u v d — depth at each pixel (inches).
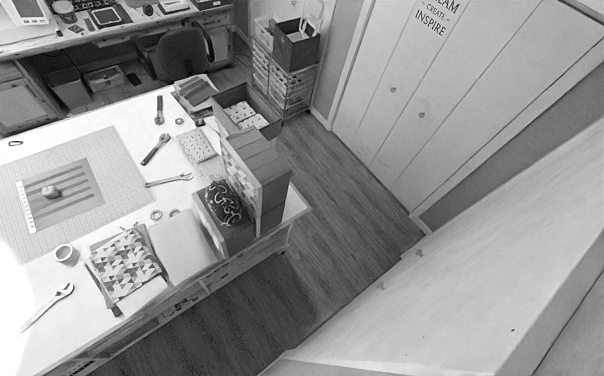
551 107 56.62
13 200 54.88
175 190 60.42
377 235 100.15
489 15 58.30
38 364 43.01
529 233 20.96
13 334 44.25
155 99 72.52
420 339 13.92
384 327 26.79
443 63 70.36
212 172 57.39
